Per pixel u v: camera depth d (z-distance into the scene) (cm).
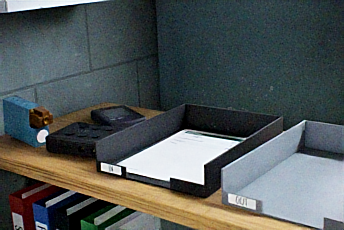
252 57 153.3
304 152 109.3
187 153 111.0
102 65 156.7
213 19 157.8
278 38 146.9
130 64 166.6
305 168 101.0
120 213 115.6
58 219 117.2
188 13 162.6
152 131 118.0
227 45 157.2
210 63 162.4
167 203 89.9
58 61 143.1
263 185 94.3
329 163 103.0
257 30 150.1
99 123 135.0
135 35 166.6
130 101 169.1
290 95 149.1
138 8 166.0
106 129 117.7
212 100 165.4
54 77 142.7
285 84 149.2
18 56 132.5
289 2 142.4
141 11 167.3
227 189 89.1
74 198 125.9
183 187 93.3
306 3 139.7
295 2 141.4
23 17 132.1
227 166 88.2
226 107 162.9
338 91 140.5
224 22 155.9
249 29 151.6
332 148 108.6
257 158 96.1
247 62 154.6
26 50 134.2
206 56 162.6
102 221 113.4
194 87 168.3
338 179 95.5
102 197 98.8
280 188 92.8
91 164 108.9
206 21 159.5
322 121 145.3
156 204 90.8
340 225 76.5
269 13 146.7
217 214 85.3
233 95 160.3
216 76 162.3
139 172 102.0
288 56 146.5
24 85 135.2
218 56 160.0
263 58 151.2
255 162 95.7
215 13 156.9
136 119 130.5
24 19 132.4
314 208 85.0
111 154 107.4
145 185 97.5
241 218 83.6
